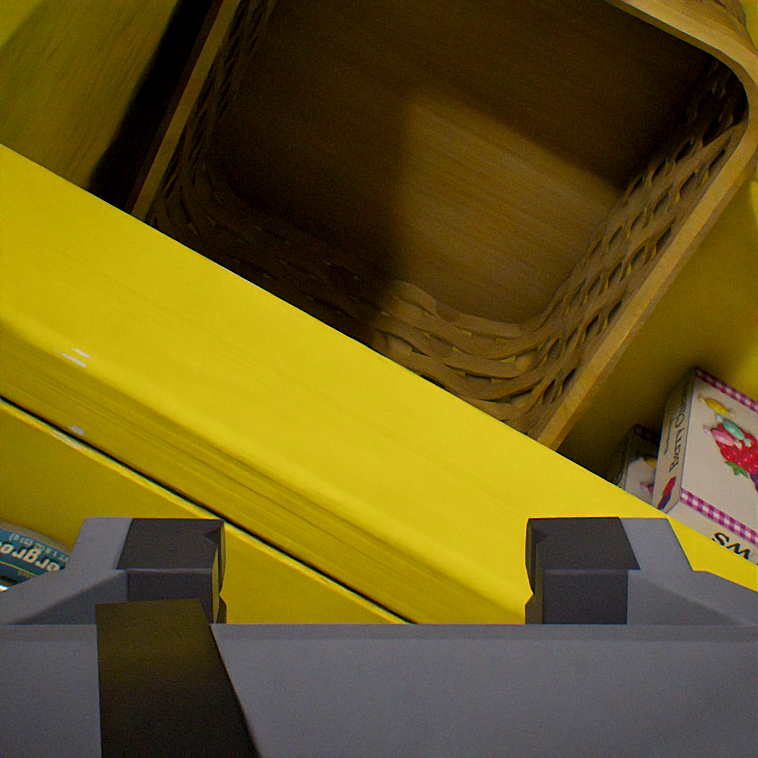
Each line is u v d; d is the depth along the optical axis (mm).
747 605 165
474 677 132
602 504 326
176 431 299
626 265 735
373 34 776
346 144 809
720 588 170
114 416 300
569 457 878
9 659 136
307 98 801
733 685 131
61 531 318
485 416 329
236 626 143
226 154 828
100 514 313
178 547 182
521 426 780
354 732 125
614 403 854
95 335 301
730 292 806
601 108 768
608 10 743
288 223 839
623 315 709
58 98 466
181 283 319
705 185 678
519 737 124
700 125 716
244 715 127
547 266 817
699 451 786
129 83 661
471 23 762
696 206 675
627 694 130
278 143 818
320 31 782
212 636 132
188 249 327
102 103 597
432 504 307
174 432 299
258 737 124
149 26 615
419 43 773
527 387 796
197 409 299
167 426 299
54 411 303
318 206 831
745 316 811
